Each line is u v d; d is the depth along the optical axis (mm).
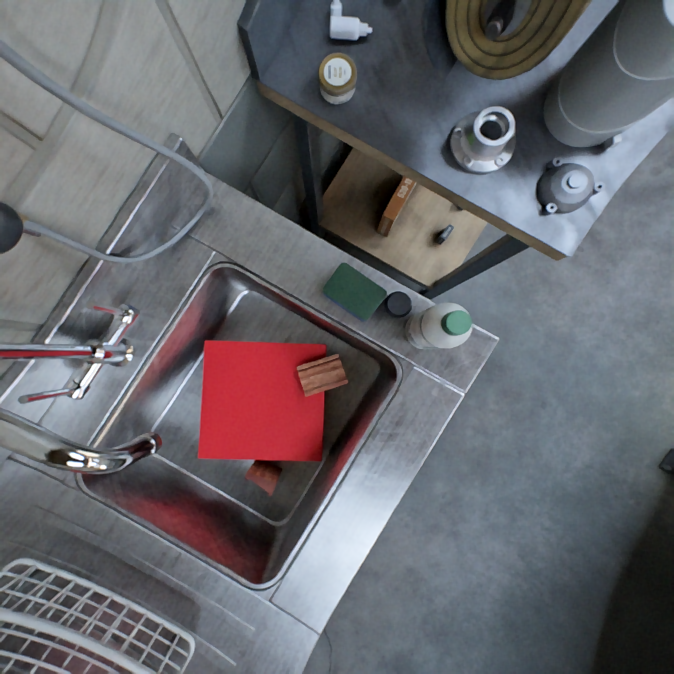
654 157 1557
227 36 563
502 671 1490
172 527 646
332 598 621
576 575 1499
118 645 619
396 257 1319
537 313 1537
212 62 558
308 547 624
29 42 382
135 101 478
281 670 618
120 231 545
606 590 1498
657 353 1529
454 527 1507
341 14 657
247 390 749
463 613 1495
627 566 1501
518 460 1515
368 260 1549
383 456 629
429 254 1319
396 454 629
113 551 624
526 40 482
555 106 619
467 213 1323
